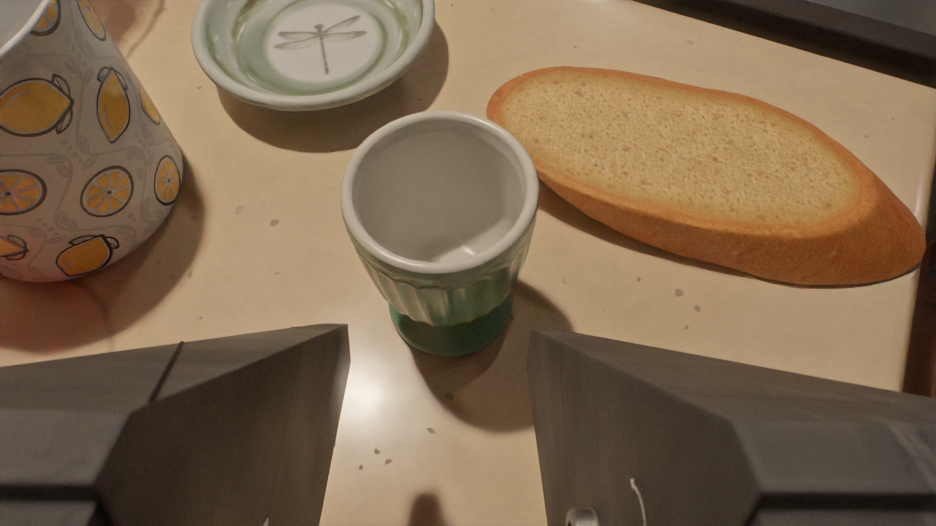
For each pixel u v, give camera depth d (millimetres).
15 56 148
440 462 180
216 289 209
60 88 162
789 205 197
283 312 204
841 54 287
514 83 225
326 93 239
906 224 205
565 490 90
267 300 207
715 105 219
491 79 255
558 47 263
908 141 235
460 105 248
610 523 67
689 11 304
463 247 190
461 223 190
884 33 277
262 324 202
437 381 192
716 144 210
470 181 177
